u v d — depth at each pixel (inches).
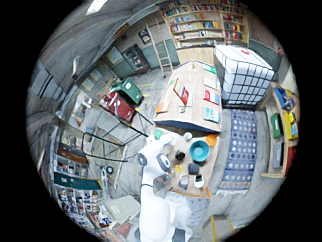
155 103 94.56
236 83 33.58
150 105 96.35
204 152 24.28
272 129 18.98
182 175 23.84
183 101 27.88
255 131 34.44
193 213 12.35
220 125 25.17
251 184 15.96
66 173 42.23
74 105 277.79
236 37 32.45
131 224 23.37
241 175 26.43
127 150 77.50
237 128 45.20
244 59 20.77
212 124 26.36
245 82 29.06
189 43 79.88
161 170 12.39
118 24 58.05
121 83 79.75
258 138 30.42
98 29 39.07
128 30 72.87
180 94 26.19
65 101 96.11
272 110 22.56
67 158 53.90
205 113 26.93
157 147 16.22
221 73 40.00
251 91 31.01
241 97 40.32
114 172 68.55
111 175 67.61
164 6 29.33
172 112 32.57
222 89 45.41
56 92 31.91
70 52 28.39
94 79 139.75
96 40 66.62
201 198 15.61
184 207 15.21
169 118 29.94
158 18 52.13
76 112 295.58
